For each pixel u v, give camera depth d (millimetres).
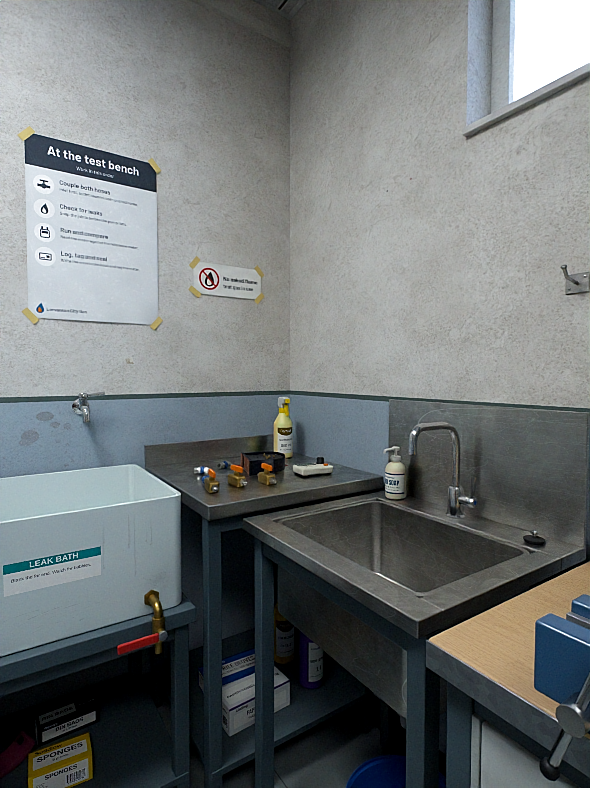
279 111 1959
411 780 766
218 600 1237
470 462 1240
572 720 401
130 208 1631
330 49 1746
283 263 1997
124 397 1645
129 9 1608
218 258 1828
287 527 1150
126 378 1647
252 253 1911
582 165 1015
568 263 1044
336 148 1729
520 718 515
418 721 750
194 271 1770
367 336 1609
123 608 1137
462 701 618
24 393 1472
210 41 1777
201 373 1805
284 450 1831
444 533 1182
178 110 1717
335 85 1726
